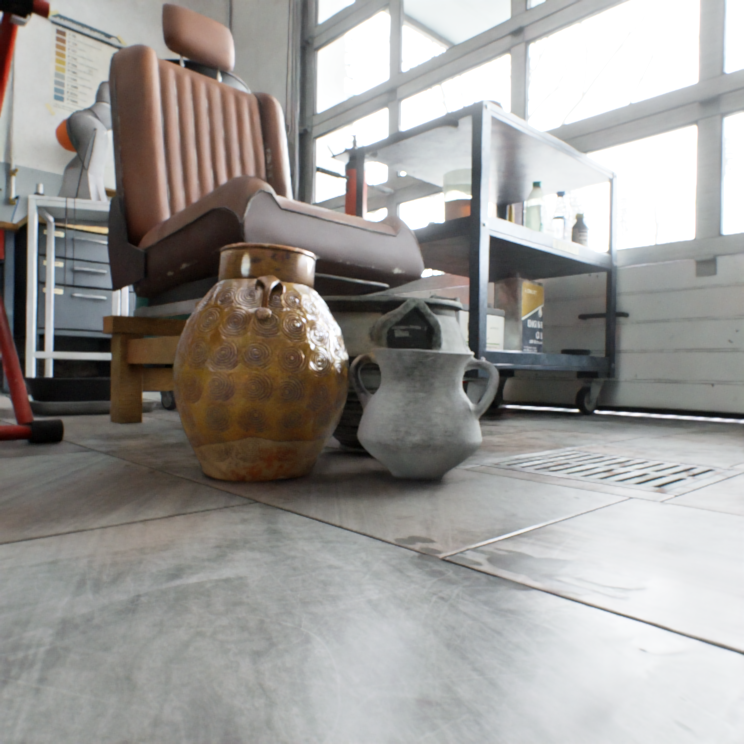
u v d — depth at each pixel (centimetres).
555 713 24.6
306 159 355.5
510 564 43.5
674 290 202.7
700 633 32.5
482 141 155.5
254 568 41.9
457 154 187.8
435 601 36.4
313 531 51.8
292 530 52.0
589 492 71.1
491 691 26.2
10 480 72.4
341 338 79.1
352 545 47.8
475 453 103.9
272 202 117.2
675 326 202.4
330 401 74.7
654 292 207.6
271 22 393.9
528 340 193.7
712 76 194.6
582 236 208.1
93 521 53.9
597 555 46.2
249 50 413.6
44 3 107.2
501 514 59.3
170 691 25.8
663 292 205.4
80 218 295.8
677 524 56.4
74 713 24.1
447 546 48.1
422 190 287.3
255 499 64.3
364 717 24.1
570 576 41.3
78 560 43.1
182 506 60.3
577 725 23.8
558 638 31.6
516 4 249.4
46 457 91.2
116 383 148.5
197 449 75.1
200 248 120.3
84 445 105.7
